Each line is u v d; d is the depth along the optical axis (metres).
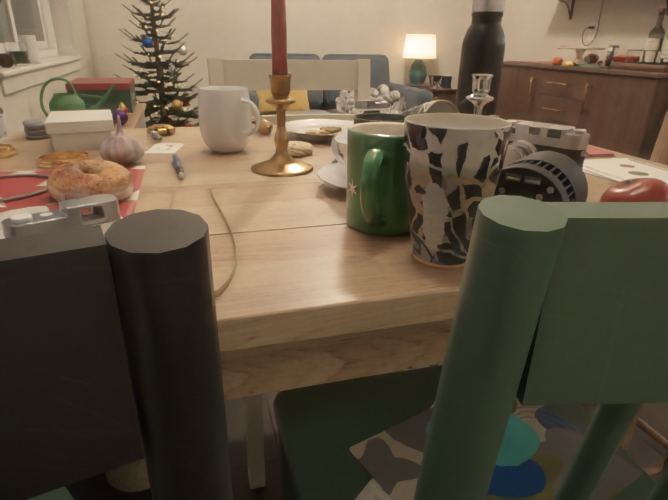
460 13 4.210
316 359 0.435
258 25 3.808
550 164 0.440
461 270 0.411
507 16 4.101
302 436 0.635
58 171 0.562
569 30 3.466
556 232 0.141
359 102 1.038
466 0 4.182
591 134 2.828
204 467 0.161
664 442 0.987
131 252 0.120
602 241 0.155
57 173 0.560
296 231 0.487
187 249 0.124
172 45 3.696
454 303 0.385
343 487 0.563
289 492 0.751
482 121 0.417
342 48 4.047
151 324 0.130
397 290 0.376
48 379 0.131
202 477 0.163
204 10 3.667
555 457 0.607
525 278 0.146
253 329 0.344
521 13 3.931
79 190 0.534
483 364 0.163
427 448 0.202
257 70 1.206
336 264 0.417
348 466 0.591
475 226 0.153
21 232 0.348
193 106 3.897
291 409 0.680
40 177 0.651
